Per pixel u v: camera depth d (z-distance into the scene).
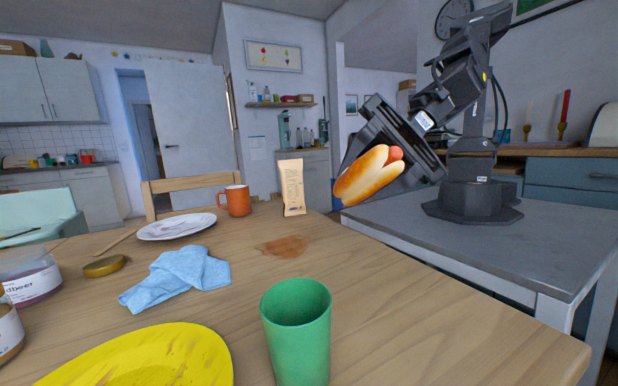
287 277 0.384
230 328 0.284
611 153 0.820
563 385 0.197
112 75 3.183
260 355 0.244
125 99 4.498
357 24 2.477
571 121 1.202
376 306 0.303
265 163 2.902
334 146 3.248
